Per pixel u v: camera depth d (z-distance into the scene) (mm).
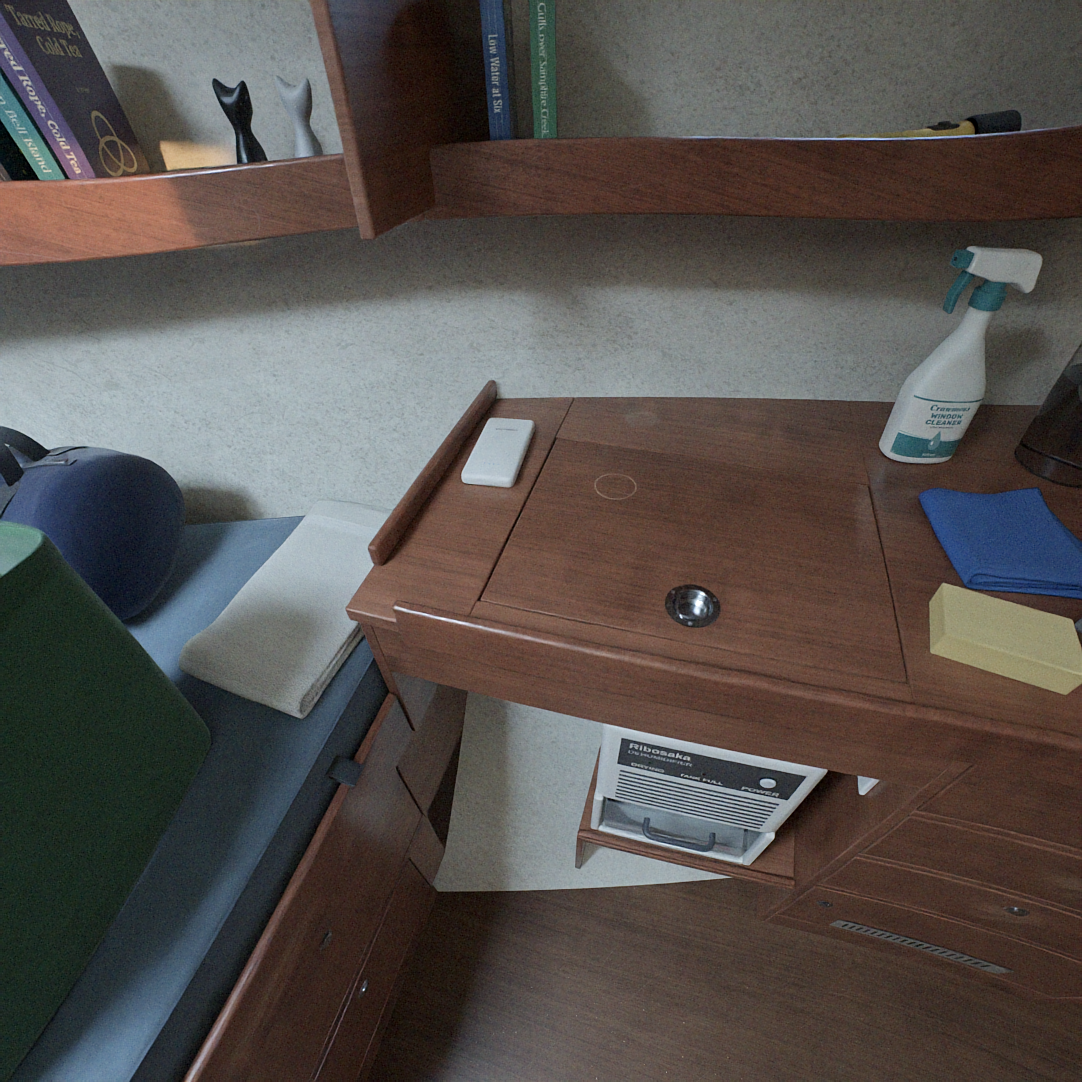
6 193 515
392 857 785
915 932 799
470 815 1034
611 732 649
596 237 718
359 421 862
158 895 465
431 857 963
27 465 613
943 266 707
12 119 496
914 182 510
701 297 759
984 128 533
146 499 684
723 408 812
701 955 935
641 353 810
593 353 813
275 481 898
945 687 460
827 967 906
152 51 590
